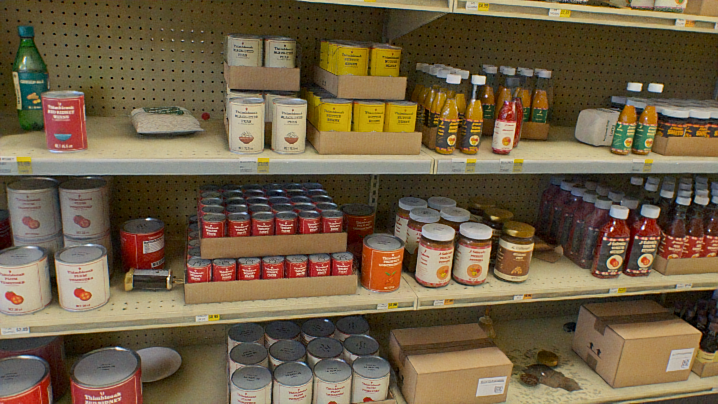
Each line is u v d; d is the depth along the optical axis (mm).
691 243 1642
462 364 1548
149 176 1578
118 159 1124
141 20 1446
